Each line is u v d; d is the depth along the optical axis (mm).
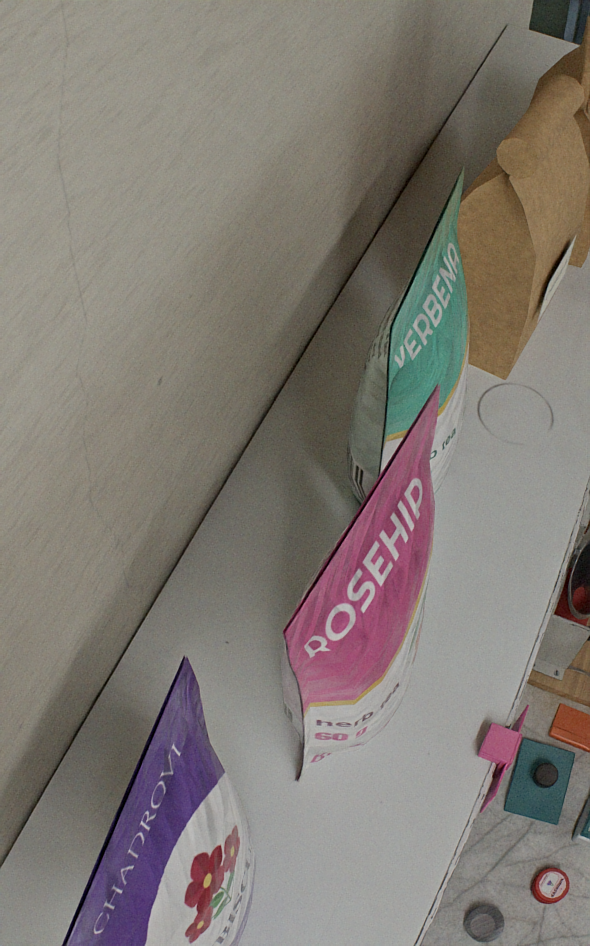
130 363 393
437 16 646
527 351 638
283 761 474
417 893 433
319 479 575
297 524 557
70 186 297
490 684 499
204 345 465
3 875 432
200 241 413
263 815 457
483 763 473
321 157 525
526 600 529
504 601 528
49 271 306
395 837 450
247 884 369
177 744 308
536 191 521
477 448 590
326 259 610
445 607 526
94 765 470
